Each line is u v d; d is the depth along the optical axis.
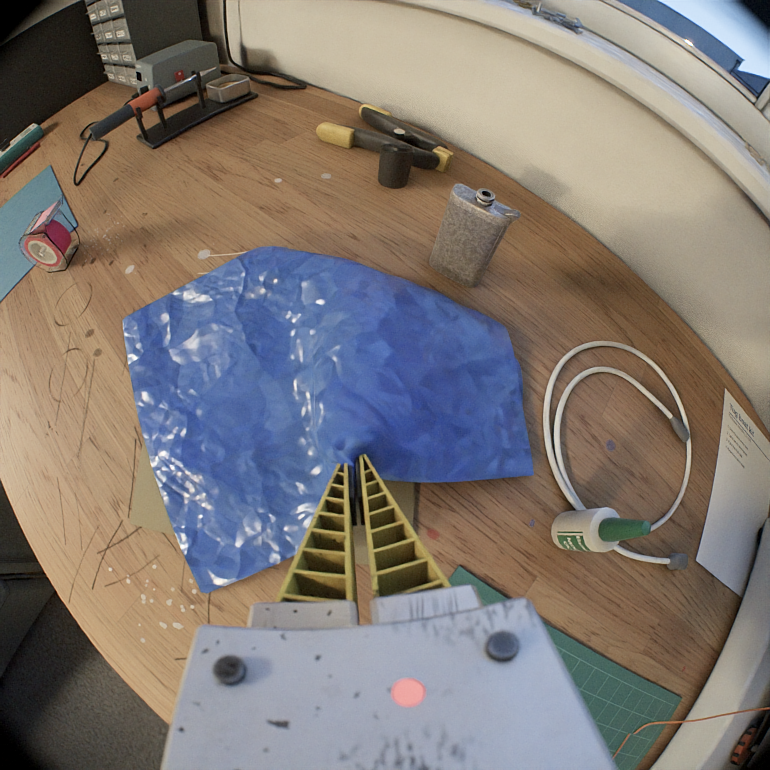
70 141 0.329
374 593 0.081
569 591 0.200
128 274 0.246
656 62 0.230
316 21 0.306
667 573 0.208
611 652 0.183
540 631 0.050
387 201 0.304
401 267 0.276
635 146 0.235
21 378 0.198
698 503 0.234
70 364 0.211
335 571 0.100
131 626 0.155
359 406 0.173
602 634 0.188
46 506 0.170
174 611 0.166
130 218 0.270
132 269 0.248
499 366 0.239
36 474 0.176
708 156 0.184
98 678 0.595
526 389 0.250
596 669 0.175
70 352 0.214
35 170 0.300
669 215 0.260
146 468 0.193
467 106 0.323
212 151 0.316
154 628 0.158
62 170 0.299
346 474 0.143
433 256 0.269
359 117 0.365
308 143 0.332
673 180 0.230
